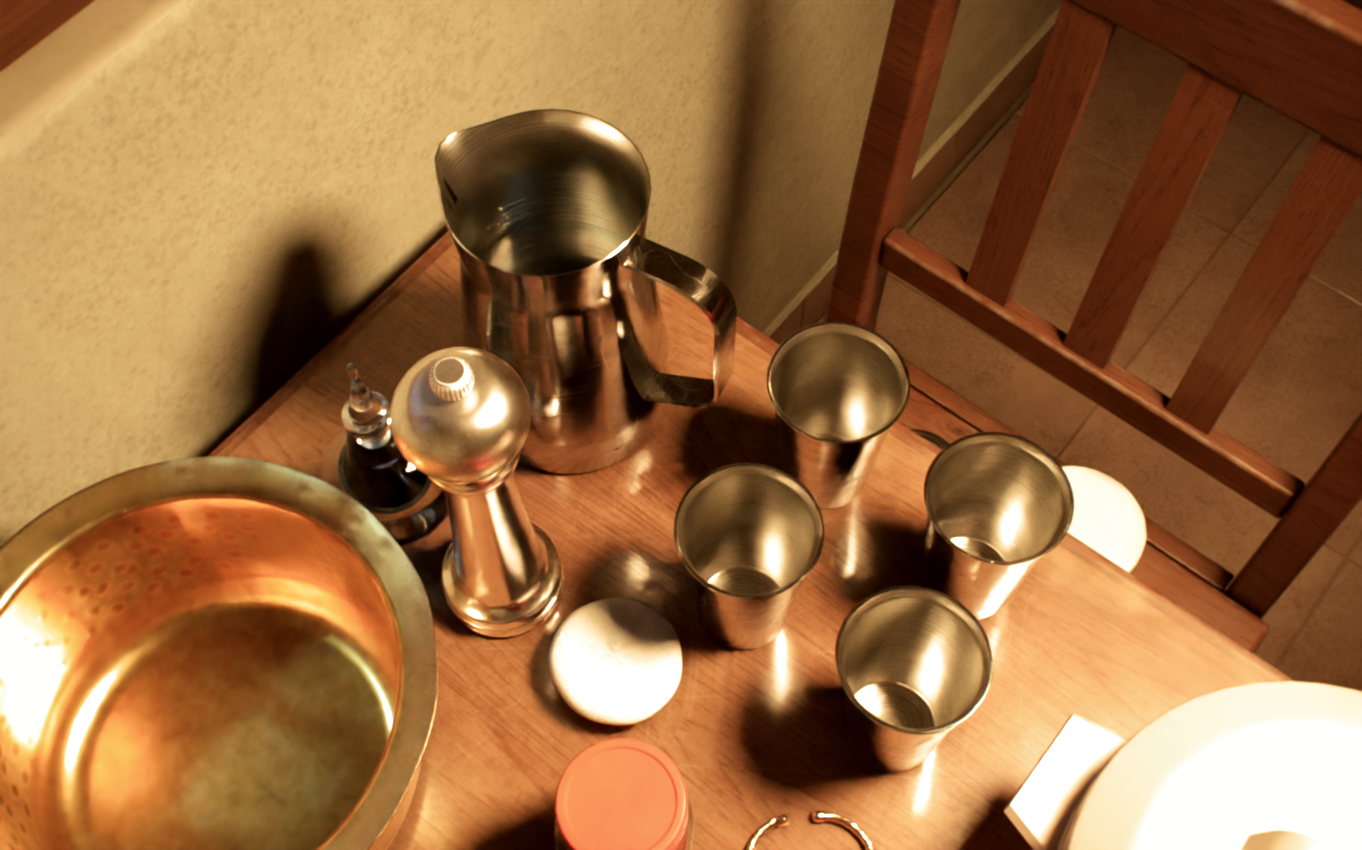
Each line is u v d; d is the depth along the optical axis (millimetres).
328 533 738
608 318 757
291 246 888
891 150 1081
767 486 769
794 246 1607
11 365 755
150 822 776
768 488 770
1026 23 1833
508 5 929
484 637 823
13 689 744
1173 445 1098
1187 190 948
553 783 783
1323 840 643
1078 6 917
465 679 811
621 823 683
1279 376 1764
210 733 798
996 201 1063
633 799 688
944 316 1812
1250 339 991
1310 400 1747
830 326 801
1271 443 1721
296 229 883
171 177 772
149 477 746
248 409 948
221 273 849
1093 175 1910
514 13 939
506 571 776
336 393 899
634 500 861
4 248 708
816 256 1685
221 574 816
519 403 663
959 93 1774
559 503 861
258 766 789
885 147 1083
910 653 776
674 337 914
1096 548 1035
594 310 746
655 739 794
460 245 715
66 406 806
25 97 686
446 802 779
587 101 1075
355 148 885
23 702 755
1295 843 615
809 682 807
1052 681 805
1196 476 1703
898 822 770
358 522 733
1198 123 912
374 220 943
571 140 770
